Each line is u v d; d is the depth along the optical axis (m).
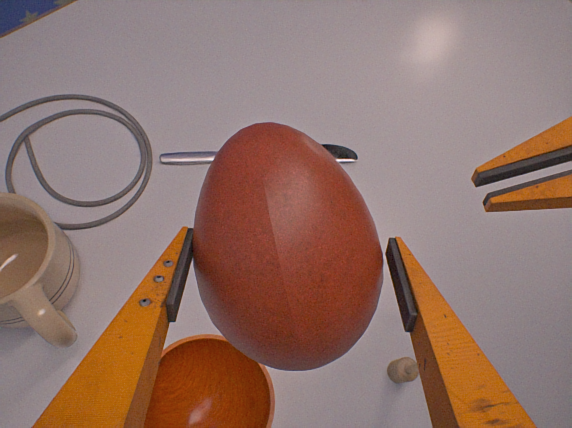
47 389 0.374
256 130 0.132
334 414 0.399
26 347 0.385
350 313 0.127
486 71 0.594
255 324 0.124
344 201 0.128
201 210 0.133
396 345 0.431
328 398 0.403
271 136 0.129
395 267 0.136
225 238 0.124
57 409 0.090
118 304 0.409
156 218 0.447
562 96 0.596
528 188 0.137
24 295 0.311
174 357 0.364
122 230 0.437
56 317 0.314
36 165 0.446
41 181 0.440
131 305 0.114
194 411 0.376
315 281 0.120
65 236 0.368
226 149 0.133
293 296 0.120
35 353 0.384
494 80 0.590
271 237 0.119
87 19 0.533
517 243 0.496
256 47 0.553
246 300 0.122
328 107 0.533
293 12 0.586
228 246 0.123
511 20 0.641
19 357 0.381
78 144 0.467
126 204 0.443
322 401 0.402
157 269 0.126
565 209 0.524
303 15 0.586
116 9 0.545
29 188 0.441
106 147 0.470
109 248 0.429
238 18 0.568
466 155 0.534
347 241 0.124
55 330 0.312
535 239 0.501
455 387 0.099
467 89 0.576
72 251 0.371
